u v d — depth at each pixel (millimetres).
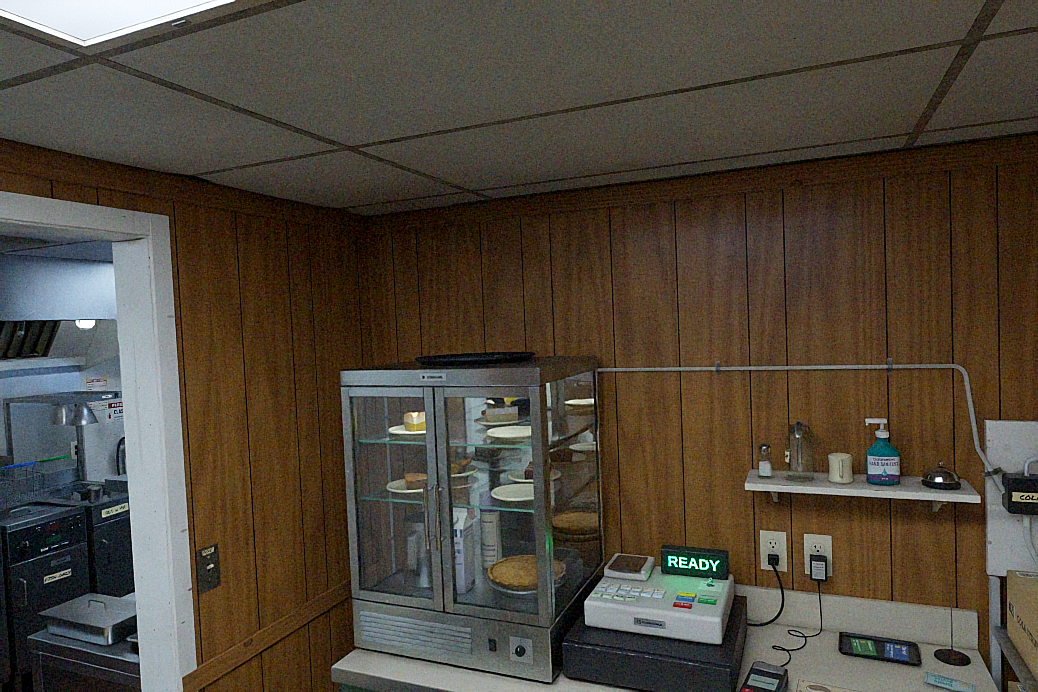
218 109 1251
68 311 3395
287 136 1441
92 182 1519
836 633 1892
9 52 970
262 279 2003
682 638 1666
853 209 1848
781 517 1964
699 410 2041
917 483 1748
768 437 1967
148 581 1715
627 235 2100
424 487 1735
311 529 2175
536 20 923
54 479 4274
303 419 2152
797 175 1888
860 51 1100
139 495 1711
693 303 2031
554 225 2193
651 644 1657
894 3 927
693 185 2001
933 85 1288
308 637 2150
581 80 1162
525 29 949
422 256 2395
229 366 1882
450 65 1069
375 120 1348
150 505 1697
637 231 2086
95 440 4619
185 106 1226
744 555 2012
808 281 1902
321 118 1325
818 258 1889
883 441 1749
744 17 942
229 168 1699
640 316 2097
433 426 1765
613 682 1643
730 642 1651
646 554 2130
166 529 1684
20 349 4125
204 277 1811
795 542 1953
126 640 2059
